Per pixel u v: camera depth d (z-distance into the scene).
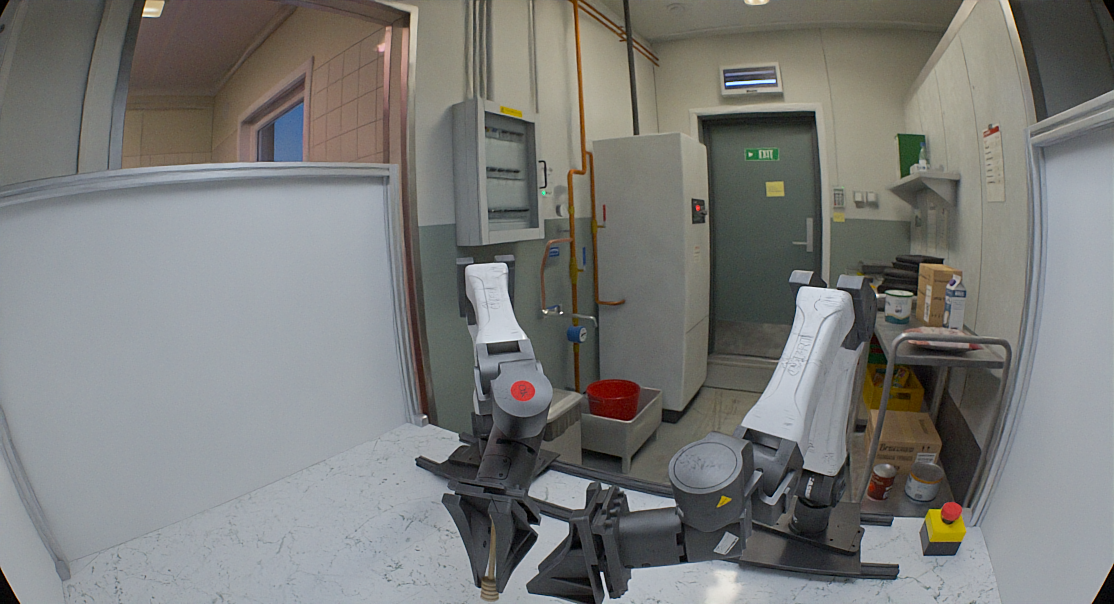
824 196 2.986
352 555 0.608
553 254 2.352
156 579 0.410
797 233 3.359
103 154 0.638
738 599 0.493
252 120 2.735
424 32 1.500
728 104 3.273
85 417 0.440
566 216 2.456
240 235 0.741
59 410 0.391
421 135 1.564
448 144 1.685
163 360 0.600
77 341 0.439
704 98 3.369
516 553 0.426
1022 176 0.837
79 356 0.441
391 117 1.541
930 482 1.141
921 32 2.224
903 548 0.489
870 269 2.552
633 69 2.634
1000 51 0.787
